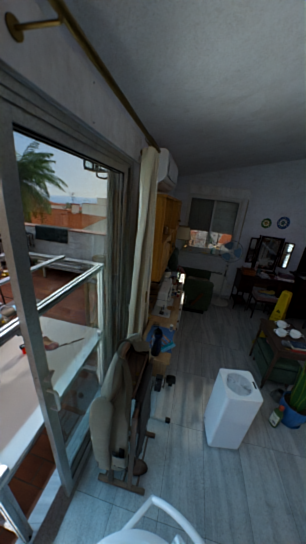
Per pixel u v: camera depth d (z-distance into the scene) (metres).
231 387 1.299
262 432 1.579
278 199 3.224
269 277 3.331
